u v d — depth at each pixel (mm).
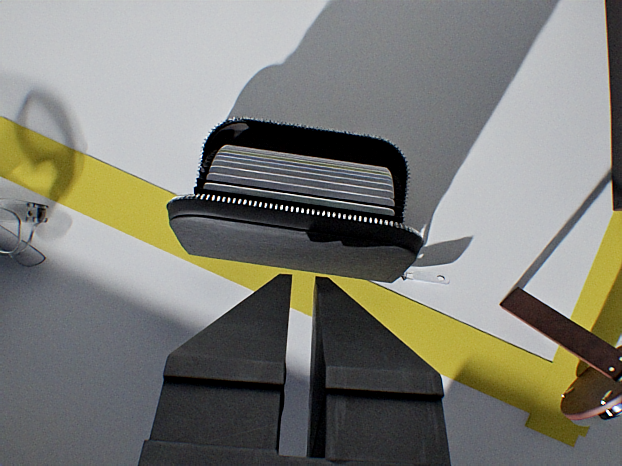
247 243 227
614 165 272
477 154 278
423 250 276
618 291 276
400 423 103
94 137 276
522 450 272
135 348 272
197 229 217
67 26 278
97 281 273
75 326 272
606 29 278
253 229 206
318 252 225
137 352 272
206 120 277
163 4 279
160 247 274
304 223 201
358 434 101
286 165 237
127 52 278
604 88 281
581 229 277
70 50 278
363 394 107
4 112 276
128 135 276
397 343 126
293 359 273
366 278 261
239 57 279
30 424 269
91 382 271
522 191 278
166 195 275
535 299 262
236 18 279
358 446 99
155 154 276
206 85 278
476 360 274
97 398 271
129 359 272
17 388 270
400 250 207
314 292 192
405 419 104
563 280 276
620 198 267
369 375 108
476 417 273
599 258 277
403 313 274
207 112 277
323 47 279
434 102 279
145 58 278
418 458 98
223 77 278
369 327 138
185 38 279
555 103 280
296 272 274
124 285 273
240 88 278
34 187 274
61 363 271
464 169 278
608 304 276
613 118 272
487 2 282
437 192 277
